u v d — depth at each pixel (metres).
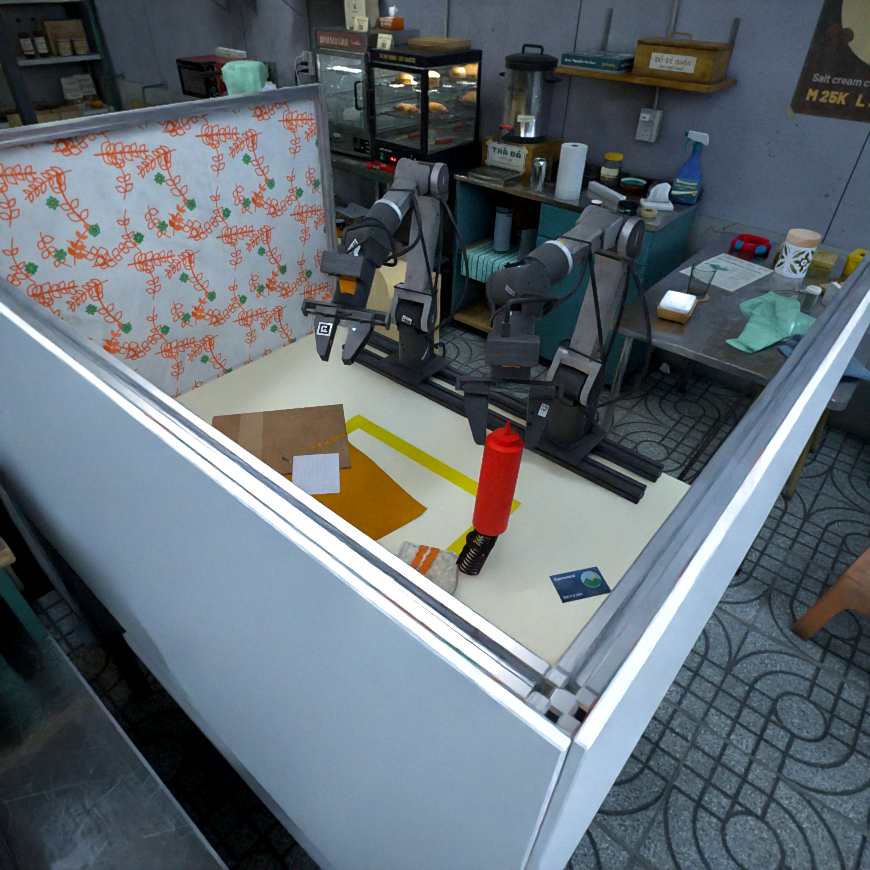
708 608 0.634
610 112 2.632
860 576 1.637
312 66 3.587
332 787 0.469
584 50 2.492
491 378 0.830
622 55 2.383
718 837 1.384
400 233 3.810
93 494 0.544
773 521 2.184
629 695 0.250
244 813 1.406
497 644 0.237
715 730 1.581
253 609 0.375
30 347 0.437
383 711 0.306
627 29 2.434
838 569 2.014
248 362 1.464
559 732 0.210
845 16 1.988
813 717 1.612
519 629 0.897
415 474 1.162
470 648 0.235
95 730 0.644
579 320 1.075
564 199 2.510
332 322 0.993
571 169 2.432
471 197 2.906
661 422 2.644
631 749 0.688
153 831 0.571
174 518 0.396
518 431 1.225
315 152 1.354
